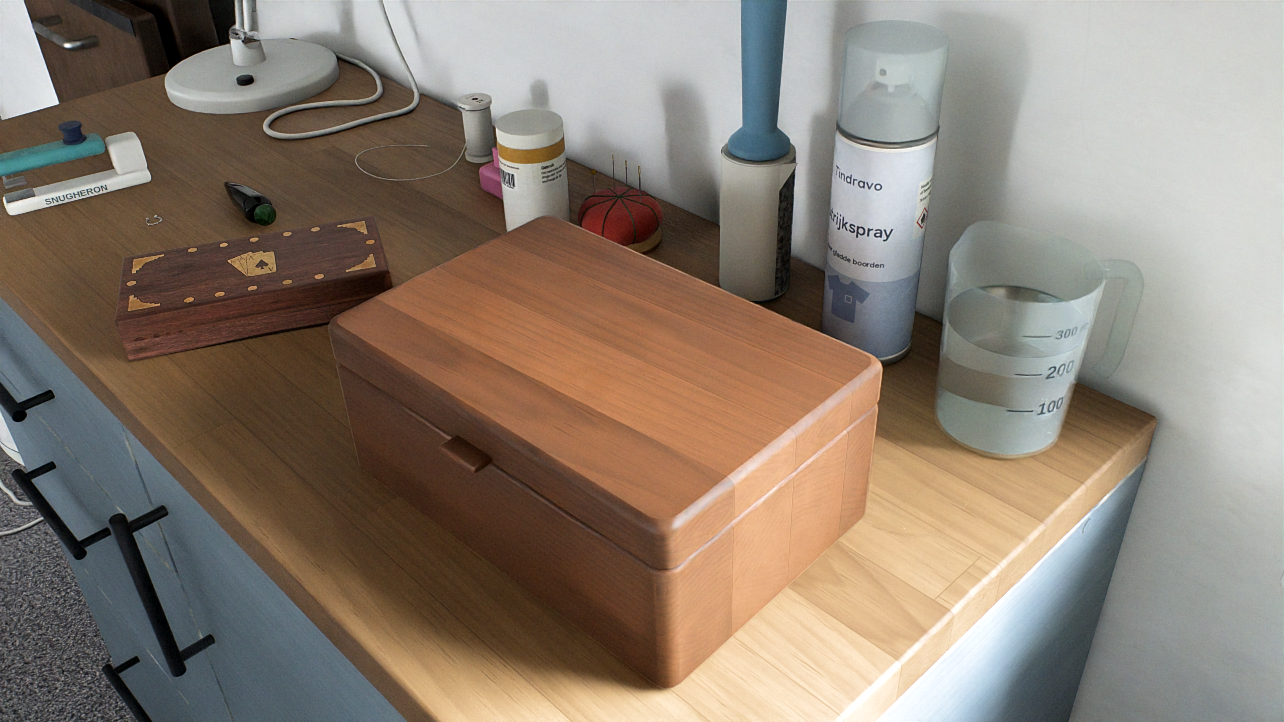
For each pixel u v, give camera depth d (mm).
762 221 721
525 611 541
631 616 486
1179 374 645
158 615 777
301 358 725
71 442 926
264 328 744
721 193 732
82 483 977
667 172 901
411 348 551
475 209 891
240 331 740
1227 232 590
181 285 741
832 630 525
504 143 770
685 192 895
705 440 486
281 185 938
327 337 745
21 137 1040
